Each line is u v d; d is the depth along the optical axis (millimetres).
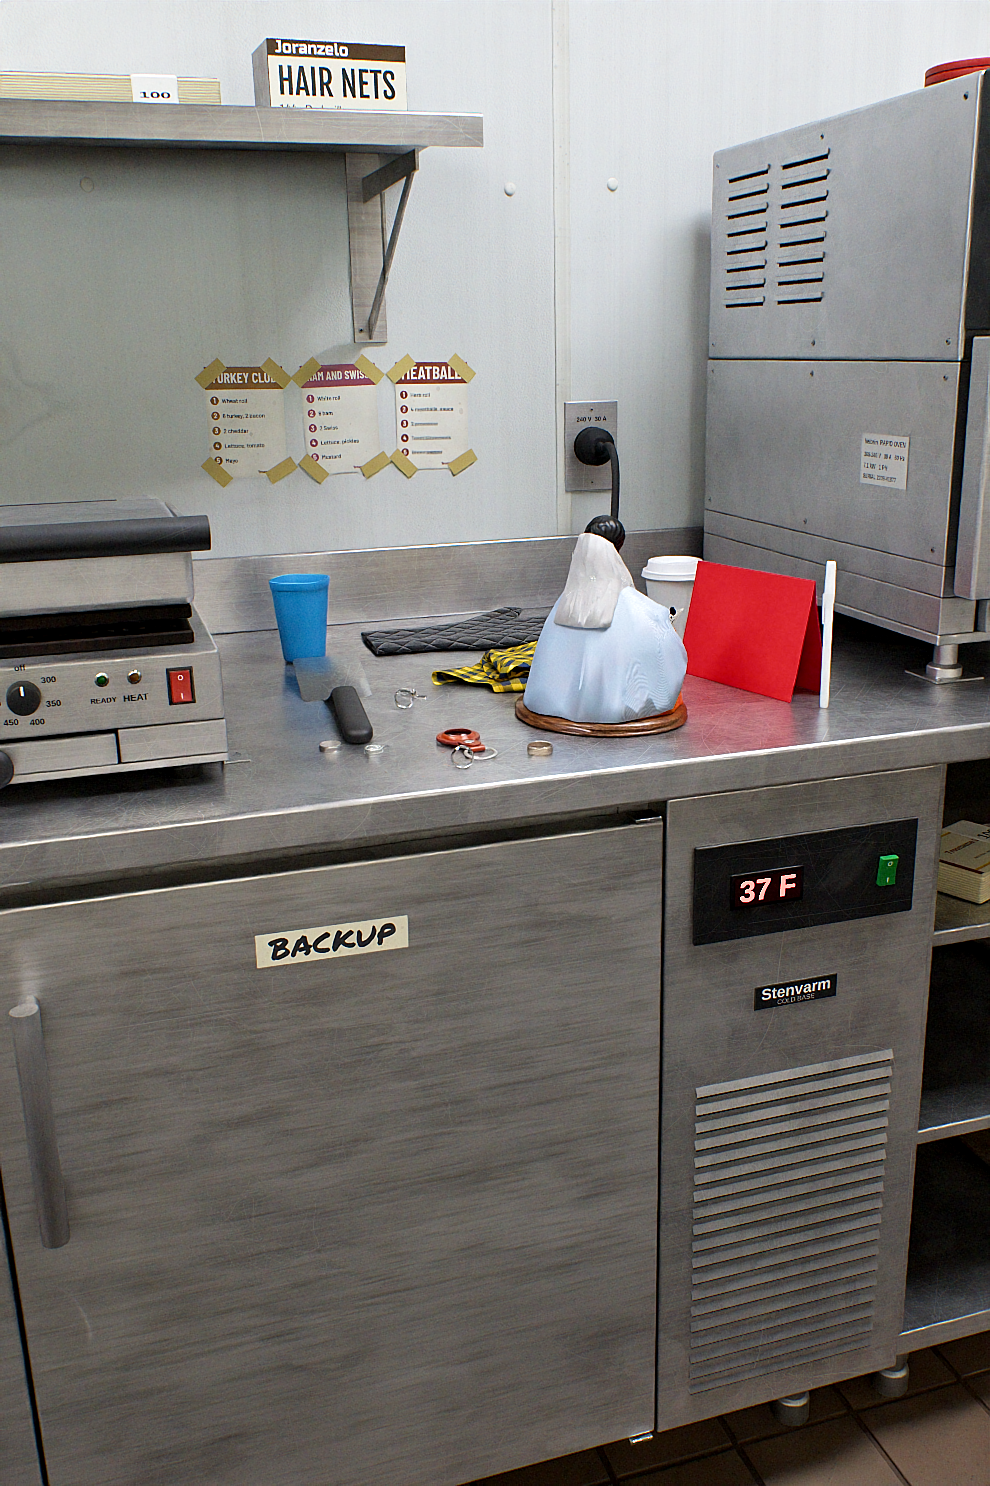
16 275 1602
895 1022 1372
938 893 1495
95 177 1599
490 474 1851
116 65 1574
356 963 1158
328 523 1799
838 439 1548
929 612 1417
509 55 1708
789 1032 1333
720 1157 1346
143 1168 1148
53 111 1306
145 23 1572
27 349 1627
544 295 1806
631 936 1239
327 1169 1205
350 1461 1303
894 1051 1382
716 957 1280
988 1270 1633
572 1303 1335
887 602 1489
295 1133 1185
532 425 1850
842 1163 1400
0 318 1609
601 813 1244
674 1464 1564
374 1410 1295
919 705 1356
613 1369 1376
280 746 1262
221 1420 1243
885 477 1465
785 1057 1340
